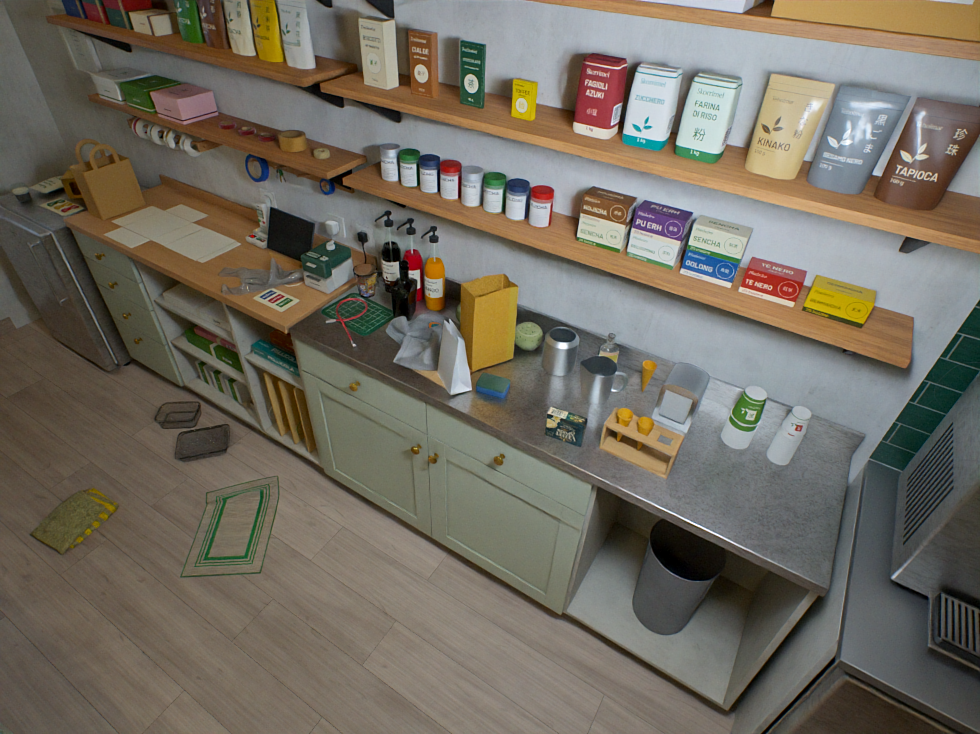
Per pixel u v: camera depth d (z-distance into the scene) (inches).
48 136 125.43
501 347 73.67
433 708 75.58
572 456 63.41
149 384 120.98
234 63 72.30
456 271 83.98
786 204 46.63
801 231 56.01
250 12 79.03
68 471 102.99
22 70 117.57
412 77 63.19
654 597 75.24
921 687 46.14
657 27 53.41
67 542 90.59
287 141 80.34
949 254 50.57
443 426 72.64
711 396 70.90
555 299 76.82
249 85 86.73
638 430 61.26
